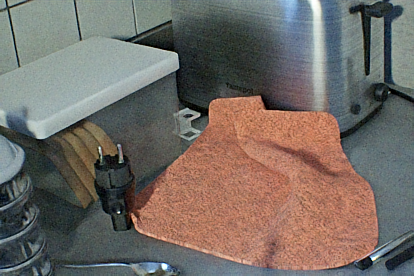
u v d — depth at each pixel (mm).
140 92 1043
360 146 868
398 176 801
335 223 716
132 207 729
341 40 818
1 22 830
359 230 707
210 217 748
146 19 1024
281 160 781
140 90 1042
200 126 946
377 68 898
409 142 868
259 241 701
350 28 822
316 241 693
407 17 966
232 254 689
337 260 665
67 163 725
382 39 896
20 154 615
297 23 815
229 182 806
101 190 708
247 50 872
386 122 920
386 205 751
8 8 838
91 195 774
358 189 759
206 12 889
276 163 788
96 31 954
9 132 742
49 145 712
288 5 813
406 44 984
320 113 848
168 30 1058
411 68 994
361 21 839
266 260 676
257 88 886
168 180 821
